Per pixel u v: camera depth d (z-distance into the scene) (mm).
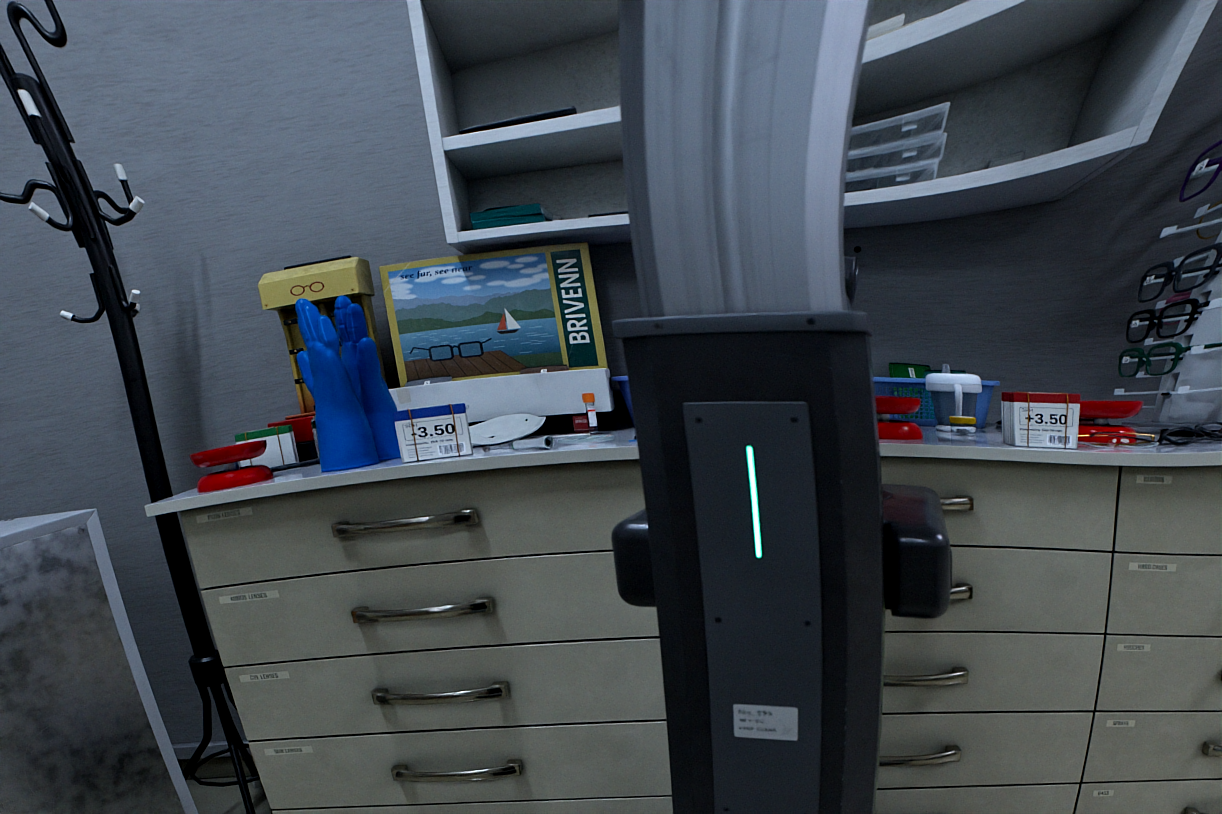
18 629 1088
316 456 1411
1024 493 1006
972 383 1117
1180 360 1160
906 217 1205
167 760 1332
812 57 412
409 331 1348
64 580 1110
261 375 1537
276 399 1569
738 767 711
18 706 1127
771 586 611
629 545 710
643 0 423
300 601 1220
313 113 1239
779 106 425
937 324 1343
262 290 1277
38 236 1383
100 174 1318
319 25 1186
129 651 1224
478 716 1305
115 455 1657
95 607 1159
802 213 450
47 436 1632
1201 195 1204
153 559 1806
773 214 456
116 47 1232
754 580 613
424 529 1141
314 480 1085
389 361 1508
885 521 655
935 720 1228
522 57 1172
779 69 418
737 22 414
